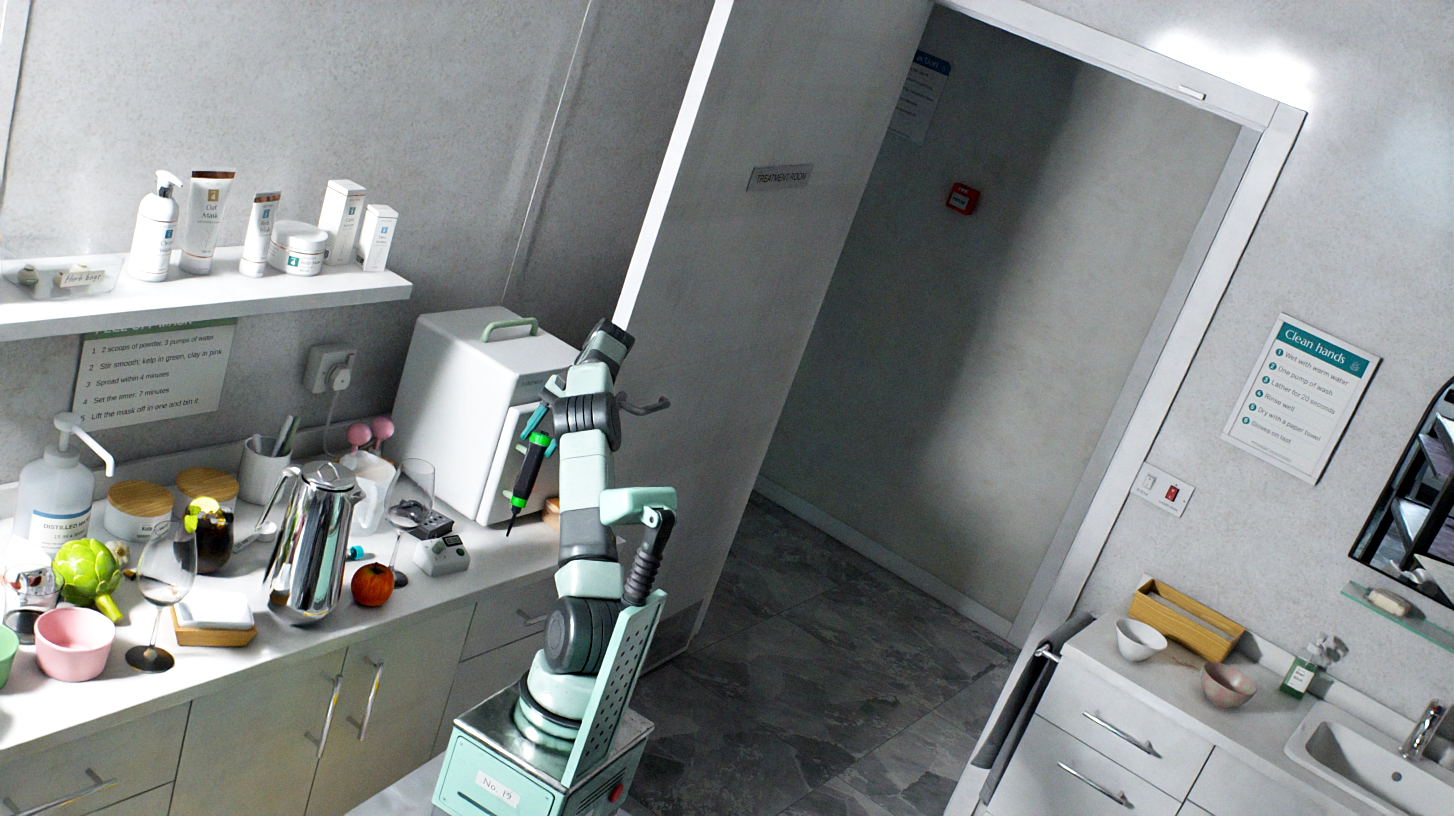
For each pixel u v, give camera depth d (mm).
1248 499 3469
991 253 5038
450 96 2744
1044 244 4930
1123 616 3493
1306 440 3361
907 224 5195
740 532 5324
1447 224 3140
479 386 2772
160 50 2196
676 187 3098
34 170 2121
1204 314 3448
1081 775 3263
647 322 3271
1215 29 3348
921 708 4590
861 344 5366
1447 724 3289
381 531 2716
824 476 5534
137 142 2243
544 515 2957
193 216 2289
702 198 3215
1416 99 3136
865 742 4308
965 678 4860
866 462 5427
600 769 2169
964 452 5205
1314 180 3280
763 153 3355
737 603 4833
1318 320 3321
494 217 3015
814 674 4573
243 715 2301
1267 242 3358
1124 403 4845
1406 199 3178
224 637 2229
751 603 4863
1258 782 3085
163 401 2530
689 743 4020
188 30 2219
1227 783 3123
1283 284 3352
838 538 5527
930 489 5300
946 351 5185
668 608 4169
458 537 2693
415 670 2637
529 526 2918
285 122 2459
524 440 2693
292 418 2695
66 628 2112
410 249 2860
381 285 2549
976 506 5210
